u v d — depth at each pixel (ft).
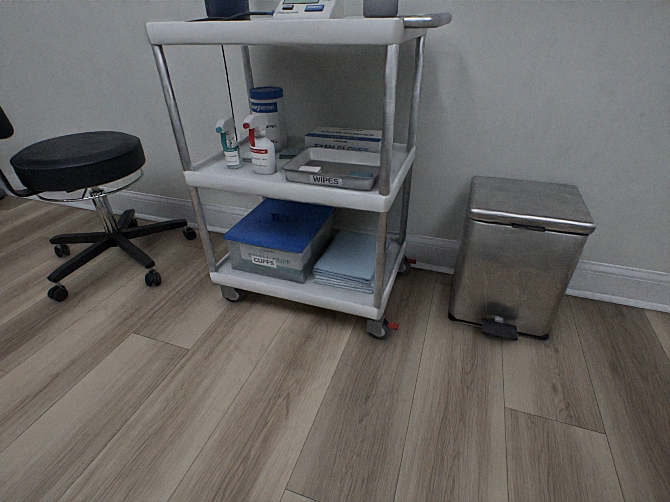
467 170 4.016
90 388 3.334
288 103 4.302
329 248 4.115
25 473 2.720
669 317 3.939
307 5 2.529
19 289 4.584
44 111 5.708
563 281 3.284
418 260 4.784
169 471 2.710
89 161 3.863
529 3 3.113
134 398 3.237
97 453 2.834
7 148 6.494
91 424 3.037
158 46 2.808
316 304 3.680
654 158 3.391
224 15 2.938
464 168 4.016
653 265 3.887
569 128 3.491
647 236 3.759
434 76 3.643
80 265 4.501
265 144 3.261
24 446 2.892
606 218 3.799
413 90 3.527
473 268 3.517
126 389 3.317
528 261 3.293
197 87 4.592
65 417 3.096
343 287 3.795
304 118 4.333
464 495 2.536
